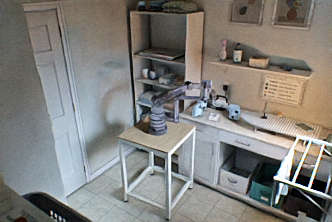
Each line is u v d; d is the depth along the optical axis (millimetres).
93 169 3439
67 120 2909
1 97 1349
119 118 3600
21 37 1354
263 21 2707
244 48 2919
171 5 2841
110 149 3610
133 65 3436
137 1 3317
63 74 2723
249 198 2987
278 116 2758
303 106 2797
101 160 3520
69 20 2623
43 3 2357
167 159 2501
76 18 2681
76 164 3179
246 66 2792
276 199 1872
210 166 3083
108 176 3515
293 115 2890
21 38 1355
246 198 2987
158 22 3396
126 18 3238
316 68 2595
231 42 2976
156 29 3453
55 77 2670
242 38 2891
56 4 2463
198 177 3247
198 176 3245
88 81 3009
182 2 2857
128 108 3700
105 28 3014
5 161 1451
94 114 3210
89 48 2904
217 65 3177
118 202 3100
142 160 3821
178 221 2845
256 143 2626
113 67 3269
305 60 2624
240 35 2891
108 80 3256
